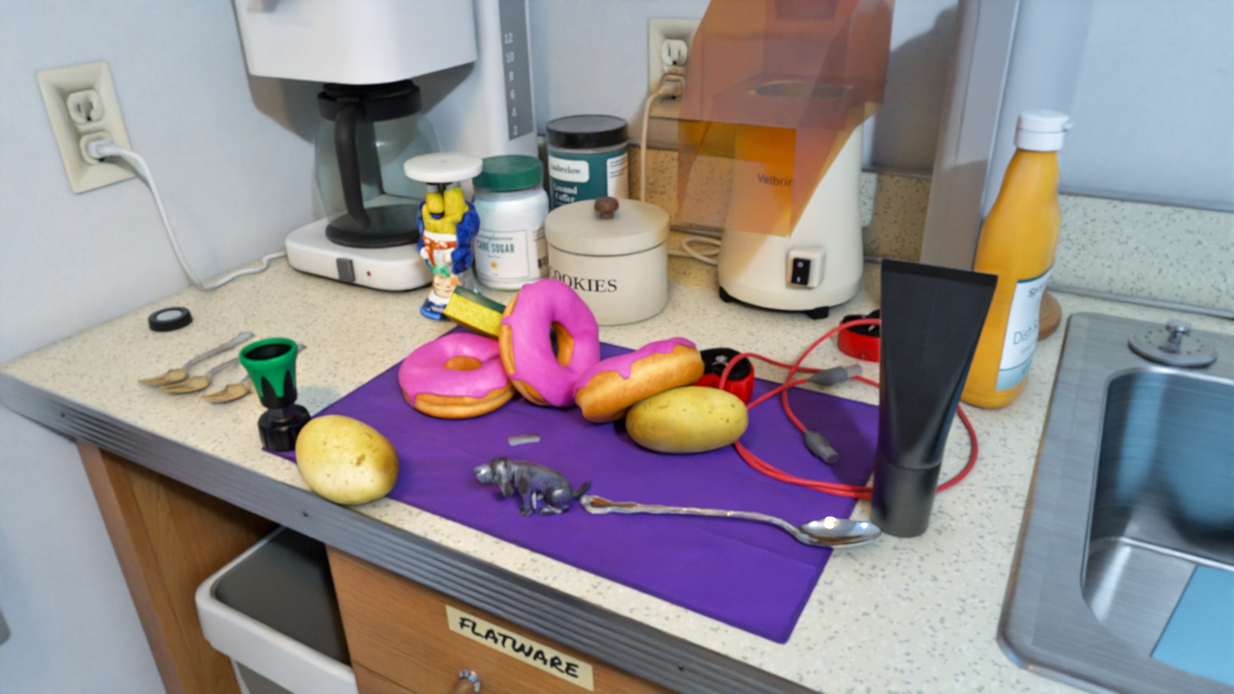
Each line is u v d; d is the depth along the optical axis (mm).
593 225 840
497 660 636
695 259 1000
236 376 781
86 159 841
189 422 712
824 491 600
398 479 631
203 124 949
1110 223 845
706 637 488
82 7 815
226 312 907
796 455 642
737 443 646
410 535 575
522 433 681
